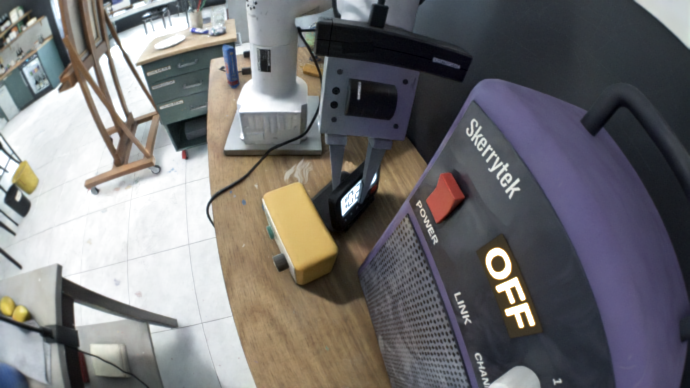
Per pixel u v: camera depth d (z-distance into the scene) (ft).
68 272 2.582
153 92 3.049
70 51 1.504
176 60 2.860
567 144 0.219
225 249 1.036
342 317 0.959
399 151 1.599
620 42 0.335
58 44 4.906
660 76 0.234
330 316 0.954
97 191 3.641
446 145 0.378
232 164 1.318
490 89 0.277
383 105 0.738
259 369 0.771
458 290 0.383
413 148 1.644
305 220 0.888
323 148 1.498
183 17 11.218
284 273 1.029
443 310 0.427
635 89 0.173
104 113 5.175
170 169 4.487
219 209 1.145
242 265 1.011
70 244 2.894
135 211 3.769
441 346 0.434
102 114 5.138
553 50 0.616
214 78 1.822
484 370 0.304
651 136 0.165
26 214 2.610
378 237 1.209
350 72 0.718
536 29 0.641
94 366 1.386
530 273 0.237
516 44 0.763
